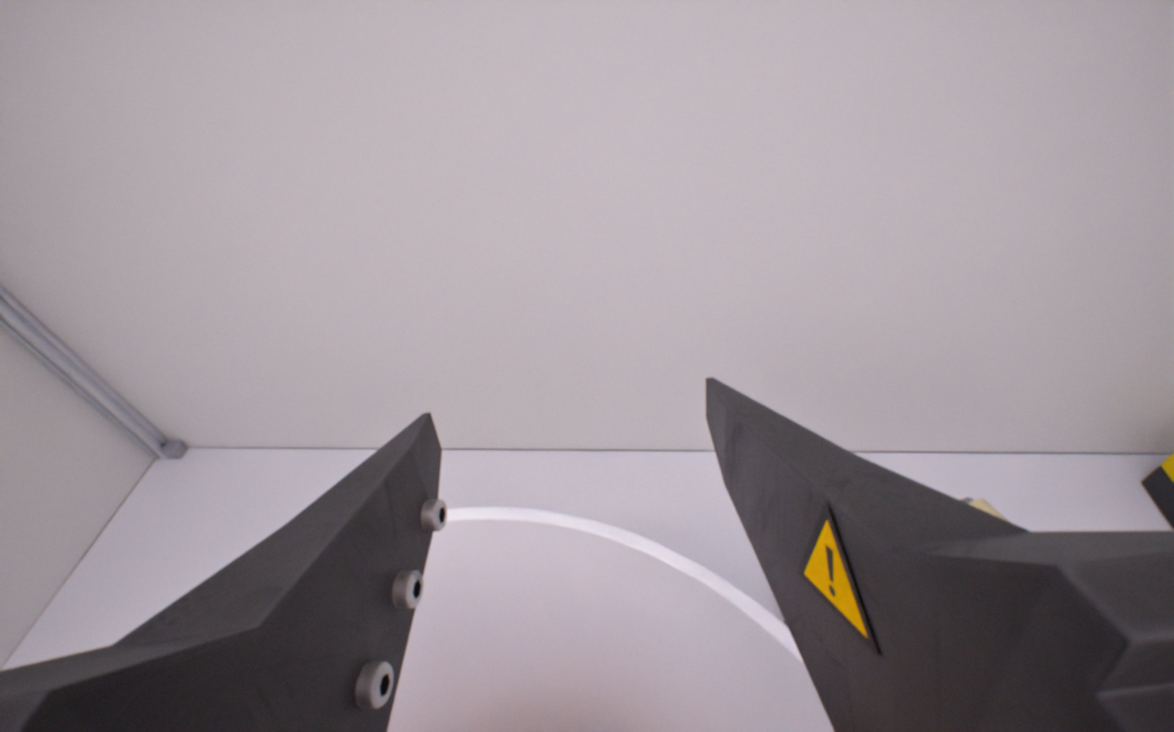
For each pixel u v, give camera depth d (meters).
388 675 0.082
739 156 0.394
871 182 0.401
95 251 0.505
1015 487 0.582
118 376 0.639
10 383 0.570
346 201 0.446
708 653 0.228
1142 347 0.490
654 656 0.273
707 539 0.577
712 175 0.406
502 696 0.365
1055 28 0.324
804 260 0.453
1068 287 0.451
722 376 0.559
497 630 0.296
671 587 0.210
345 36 0.358
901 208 0.413
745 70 0.354
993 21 0.324
